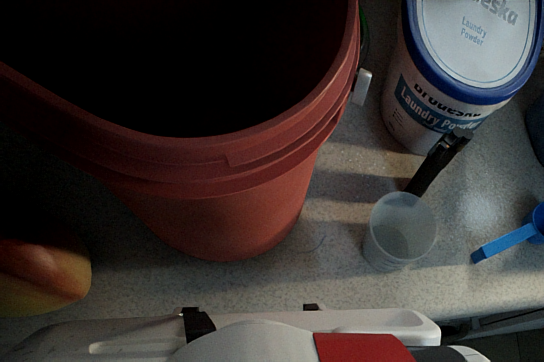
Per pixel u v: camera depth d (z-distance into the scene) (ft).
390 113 1.212
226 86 1.060
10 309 0.875
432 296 1.299
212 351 0.372
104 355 0.531
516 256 1.390
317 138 0.676
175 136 1.101
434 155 1.023
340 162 1.238
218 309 1.123
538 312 2.511
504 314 2.880
